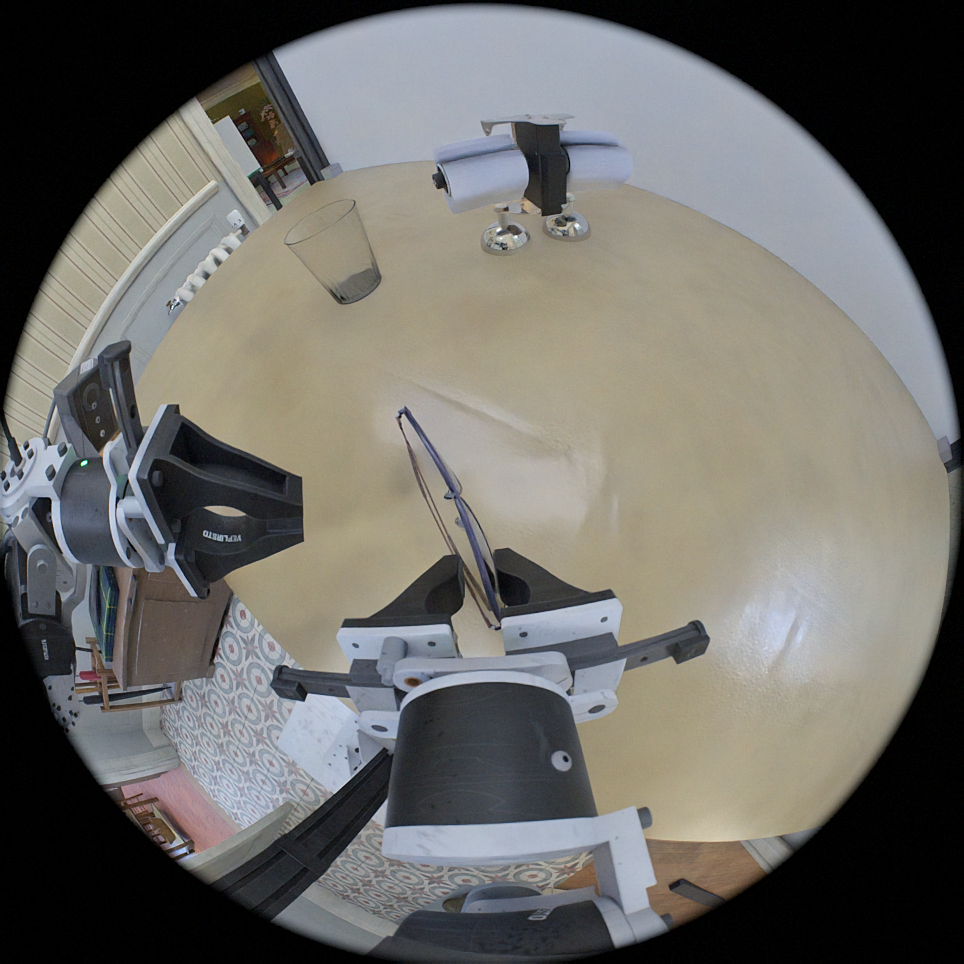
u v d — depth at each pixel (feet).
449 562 0.561
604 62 0.350
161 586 2.238
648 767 0.504
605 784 0.510
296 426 0.880
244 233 2.263
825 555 0.543
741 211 0.776
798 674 0.473
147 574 2.029
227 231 2.243
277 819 2.079
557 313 0.850
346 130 1.163
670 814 0.431
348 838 0.642
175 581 2.420
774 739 0.426
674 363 0.760
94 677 1.361
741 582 0.592
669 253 0.881
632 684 0.582
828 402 0.643
